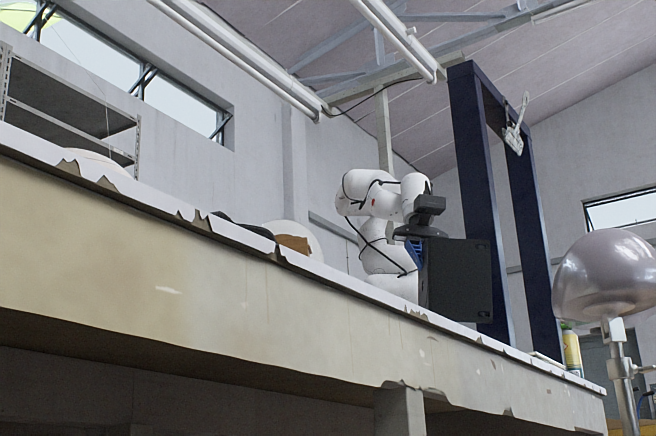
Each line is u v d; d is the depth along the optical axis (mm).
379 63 7273
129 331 660
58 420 1281
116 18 5776
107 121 4632
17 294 572
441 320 1255
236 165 6710
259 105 7275
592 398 2097
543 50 8708
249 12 7054
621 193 9372
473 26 8025
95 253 649
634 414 1145
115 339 1217
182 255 747
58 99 4619
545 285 2239
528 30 8314
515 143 2206
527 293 2261
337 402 2058
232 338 783
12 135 590
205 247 781
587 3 6300
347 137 8787
